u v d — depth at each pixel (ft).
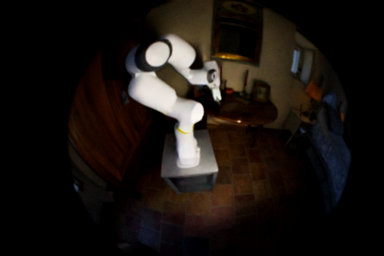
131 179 2.541
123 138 2.326
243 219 2.543
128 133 2.531
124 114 2.207
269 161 4.283
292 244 1.068
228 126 5.585
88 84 0.589
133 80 0.660
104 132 1.504
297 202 2.583
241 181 3.627
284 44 1.975
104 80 1.084
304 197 2.638
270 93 4.004
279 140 5.355
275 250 1.216
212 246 1.830
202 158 2.232
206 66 1.556
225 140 5.170
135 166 2.880
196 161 2.136
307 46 1.534
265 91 3.186
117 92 1.717
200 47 2.761
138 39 1.455
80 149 0.651
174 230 2.166
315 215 1.603
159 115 5.127
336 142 1.964
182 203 2.941
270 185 3.420
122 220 1.787
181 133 1.782
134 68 0.544
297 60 3.056
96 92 0.958
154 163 3.983
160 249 1.444
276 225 2.118
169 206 2.789
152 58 0.488
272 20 1.130
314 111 3.277
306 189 2.905
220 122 5.452
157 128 4.680
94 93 0.900
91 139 1.034
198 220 2.541
